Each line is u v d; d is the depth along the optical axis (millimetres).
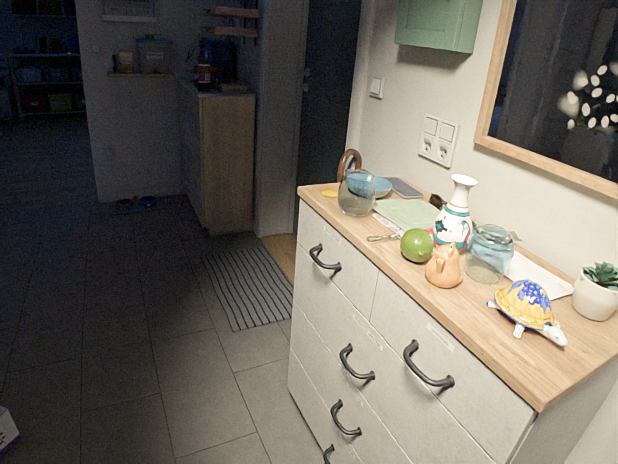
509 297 598
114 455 1183
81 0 2276
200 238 2550
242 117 2340
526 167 839
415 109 1140
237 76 2655
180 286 2061
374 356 828
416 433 723
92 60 2458
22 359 1471
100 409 1329
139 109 2745
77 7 2282
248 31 2152
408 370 725
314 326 1091
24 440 1172
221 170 2423
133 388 1434
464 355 589
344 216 907
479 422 573
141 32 2529
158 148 2935
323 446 1154
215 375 1550
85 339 1625
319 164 2252
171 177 3083
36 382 1385
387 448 824
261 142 2349
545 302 568
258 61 2253
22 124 4908
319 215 975
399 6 1024
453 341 608
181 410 1378
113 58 2513
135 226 2607
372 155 1369
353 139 1438
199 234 2595
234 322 1846
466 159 995
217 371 1570
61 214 2654
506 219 908
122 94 2645
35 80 4945
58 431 1223
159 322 1790
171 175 3077
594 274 619
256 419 1386
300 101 2332
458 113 995
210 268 2235
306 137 2348
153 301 1922
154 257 2285
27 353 1504
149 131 2848
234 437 1308
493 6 843
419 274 709
